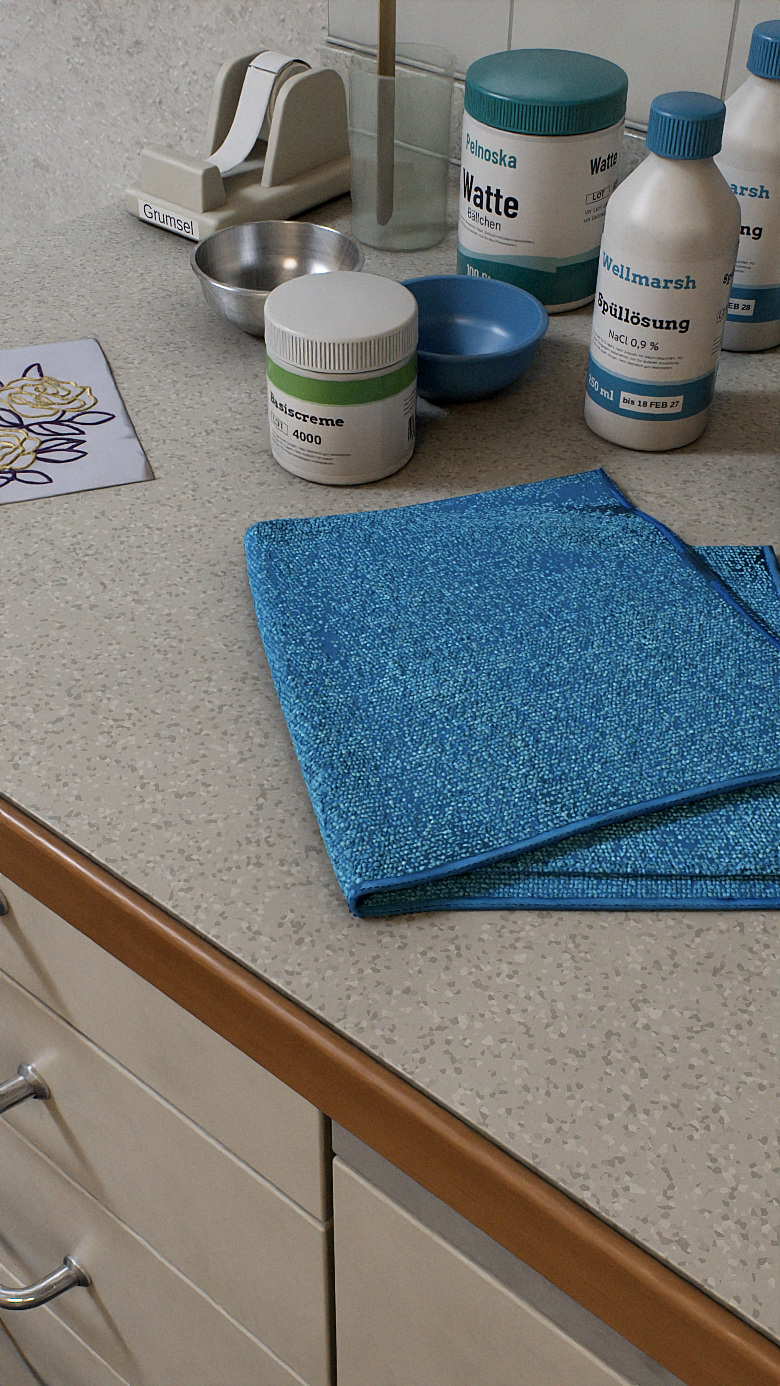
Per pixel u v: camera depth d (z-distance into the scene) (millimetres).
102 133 1232
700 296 665
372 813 510
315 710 549
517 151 767
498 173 779
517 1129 431
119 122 1212
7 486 685
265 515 671
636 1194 416
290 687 559
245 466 702
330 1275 604
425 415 740
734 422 738
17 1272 912
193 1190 648
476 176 791
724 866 504
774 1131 432
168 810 528
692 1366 404
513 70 784
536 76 777
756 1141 429
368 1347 607
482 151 780
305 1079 472
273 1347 681
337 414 663
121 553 647
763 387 765
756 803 526
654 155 648
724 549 644
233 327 809
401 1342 583
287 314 656
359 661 576
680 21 853
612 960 479
